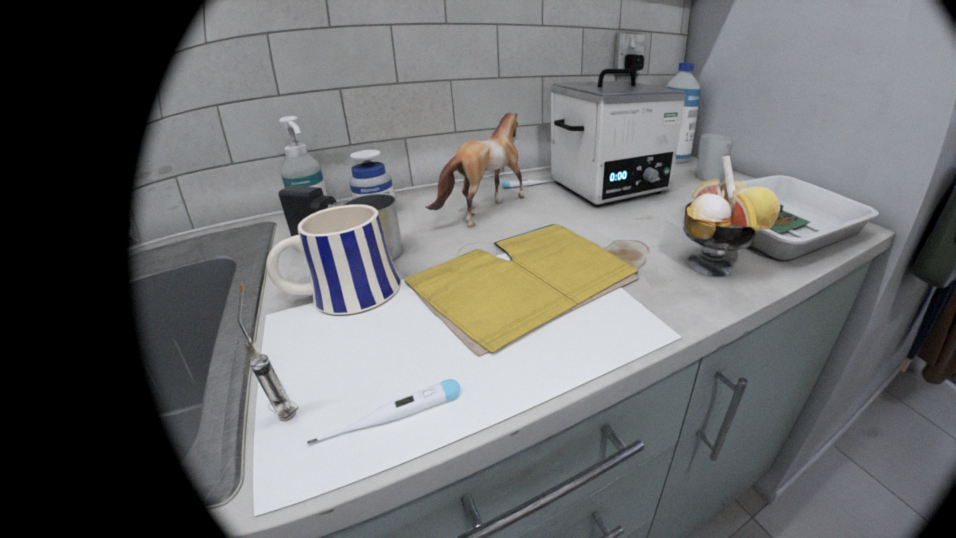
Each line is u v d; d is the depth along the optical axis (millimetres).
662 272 522
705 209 477
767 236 552
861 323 761
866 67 641
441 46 690
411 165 756
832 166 746
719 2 866
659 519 693
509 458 354
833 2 655
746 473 906
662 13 902
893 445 1233
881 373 1251
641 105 656
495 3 704
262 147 604
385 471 268
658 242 598
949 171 665
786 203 758
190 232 584
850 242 621
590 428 405
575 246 563
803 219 672
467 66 730
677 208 722
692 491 720
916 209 627
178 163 536
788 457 993
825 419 966
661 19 908
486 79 761
